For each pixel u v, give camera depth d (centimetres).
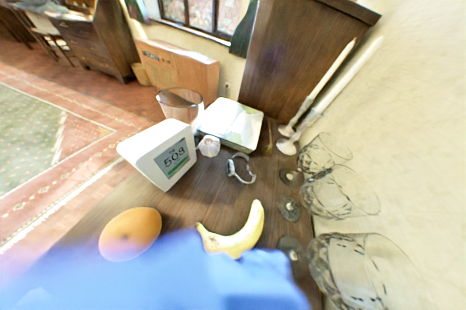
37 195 66.9
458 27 13.9
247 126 40.5
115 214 18.0
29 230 57.0
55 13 96.9
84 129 106.1
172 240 17.9
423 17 18.9
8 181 66.5
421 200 13.1
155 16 144.9
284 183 31.5
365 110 25.7
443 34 15.5
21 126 91.0
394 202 15.6
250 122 42.9
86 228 16.0
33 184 69.6
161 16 150.2
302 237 23.3
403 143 16.9
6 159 73.3
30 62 152.7
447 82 13.9
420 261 11.4
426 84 16.2
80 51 151.6
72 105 120.9
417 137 15.5
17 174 70.2
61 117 107.6
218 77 162.4
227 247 17.1
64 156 86.1
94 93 143.6
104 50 140.7
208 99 159.5
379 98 23.3
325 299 18.8
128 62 167.6
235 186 27.1
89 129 107.5
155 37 153.2
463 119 11.7
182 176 25.3
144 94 170.3
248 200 25.7
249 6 102.2
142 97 164.1
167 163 18.4
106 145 101.8
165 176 19.5
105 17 125.3
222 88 182.5
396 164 16.9
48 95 121.1
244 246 17.6
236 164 31.6
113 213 18.1
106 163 91.7
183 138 19.2
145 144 14.3
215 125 36.1
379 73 25.1
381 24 28.8
